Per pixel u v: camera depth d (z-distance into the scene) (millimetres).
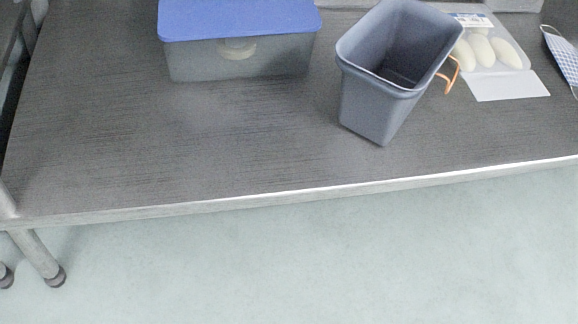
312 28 691
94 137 671
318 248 835
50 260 704
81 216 592
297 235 850
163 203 609
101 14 863
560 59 846
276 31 684
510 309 769
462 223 882
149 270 788
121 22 847
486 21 851
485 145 706
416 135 709
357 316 759
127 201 607
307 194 639
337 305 770
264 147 677
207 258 811
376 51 719
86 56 783
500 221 888
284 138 689
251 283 787
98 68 764
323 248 836
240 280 789
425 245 849
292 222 866
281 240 841
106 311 734
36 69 759
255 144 679
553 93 803
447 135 713
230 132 690
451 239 859
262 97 738
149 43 809
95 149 657
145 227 840
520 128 735
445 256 836
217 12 701
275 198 633
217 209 631
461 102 762
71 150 653
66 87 733
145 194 616
